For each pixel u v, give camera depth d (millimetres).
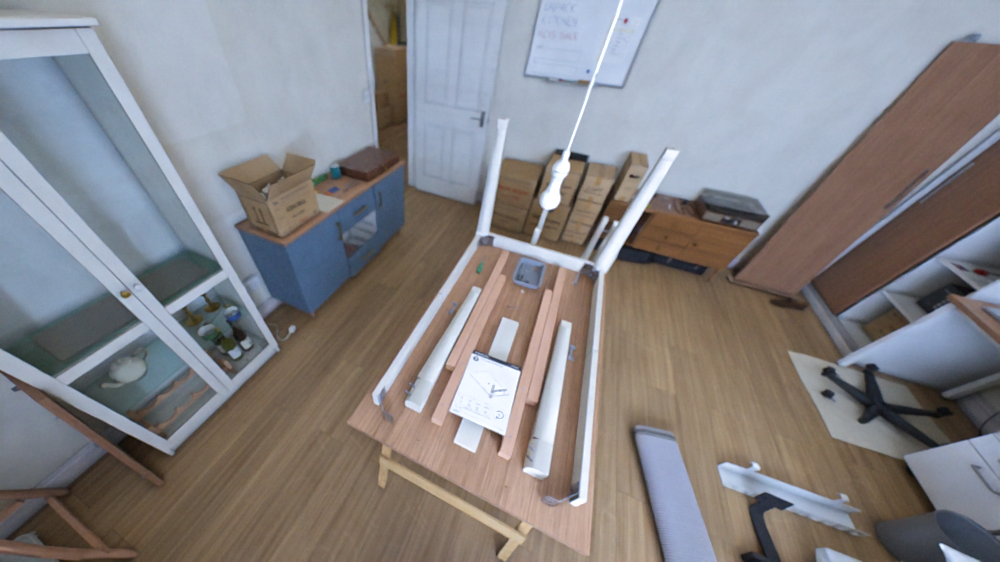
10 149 827
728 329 2502
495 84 2995
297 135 2092
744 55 2202
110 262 1107
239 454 1668
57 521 1429
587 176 2829
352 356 2153
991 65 1794
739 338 2437
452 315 1451
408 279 2771
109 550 1296
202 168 1616
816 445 1846
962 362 2009
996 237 1908
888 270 2280
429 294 2642
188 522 1448
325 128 2301
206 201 1692
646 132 2726
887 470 1760
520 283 1615
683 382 2122
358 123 2621
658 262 3110
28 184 875
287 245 1796
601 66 2565
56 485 1486
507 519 1512
